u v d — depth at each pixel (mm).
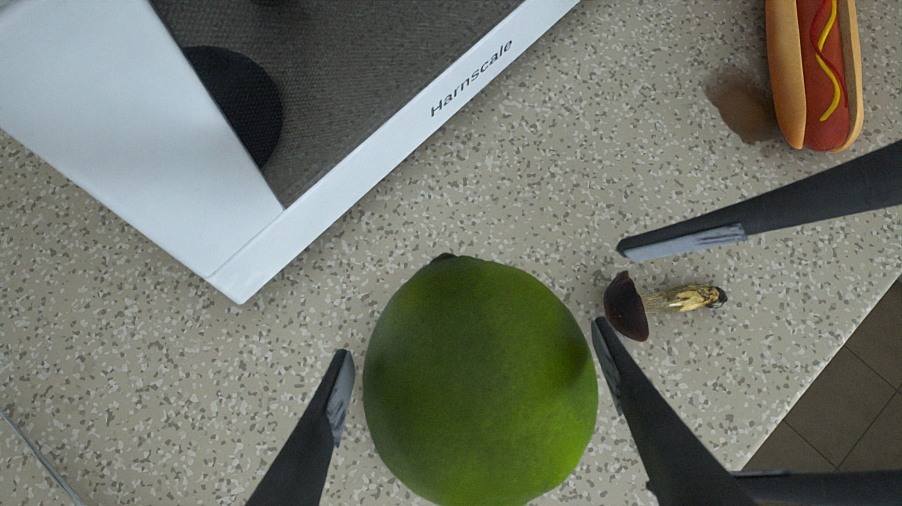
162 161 194
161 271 334
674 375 320
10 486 300
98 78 155
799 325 329
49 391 314
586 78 374
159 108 178
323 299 330
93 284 331
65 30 140
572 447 170
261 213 263
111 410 311
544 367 166
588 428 175
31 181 349
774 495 139
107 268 334
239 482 302
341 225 343
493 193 350
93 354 320
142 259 336
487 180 352
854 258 340
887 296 1277
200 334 324
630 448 309
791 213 156
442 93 316
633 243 175
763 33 385
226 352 321
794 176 355
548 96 370
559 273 336
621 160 357
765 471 142
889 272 338
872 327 1257
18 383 315
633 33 384
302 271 335
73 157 167
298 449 140
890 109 369
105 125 167
